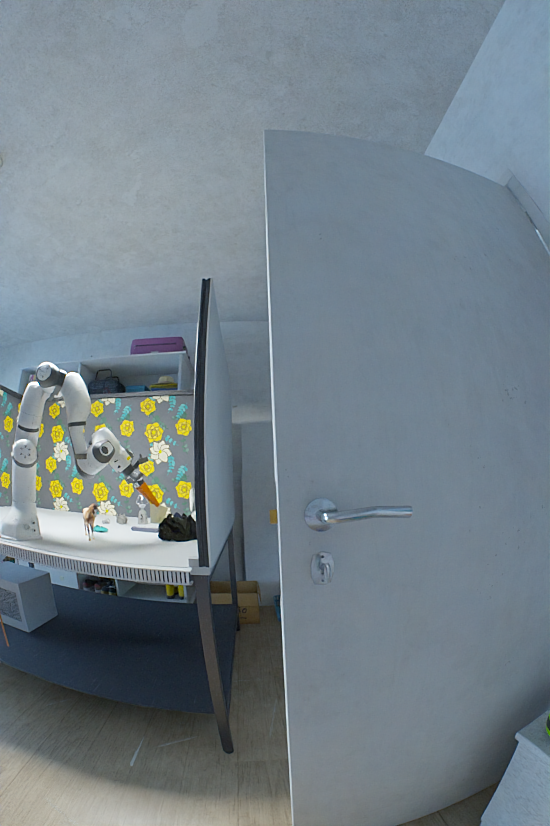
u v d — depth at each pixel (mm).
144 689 784
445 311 509
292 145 604
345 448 443
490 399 479
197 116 930
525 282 562
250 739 722
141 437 2112
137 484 1143
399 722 342
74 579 2059
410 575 409
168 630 1381
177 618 1567
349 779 298
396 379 471
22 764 271
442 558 417
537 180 537
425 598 402
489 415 472
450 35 362
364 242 528
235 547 2715
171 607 1739
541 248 618
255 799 399
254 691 1093
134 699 703
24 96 459
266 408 3044
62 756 392
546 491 451
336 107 906
